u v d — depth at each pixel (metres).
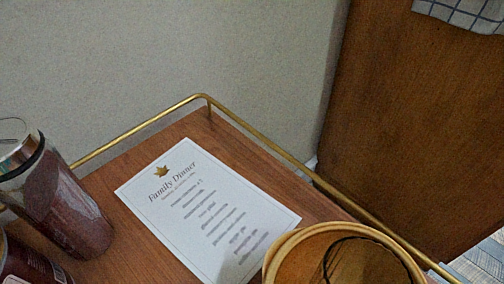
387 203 0.996
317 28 0.674
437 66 0.628
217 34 0.474
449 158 0.723
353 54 0.789
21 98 0.310
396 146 0.842
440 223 0.854
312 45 0.700
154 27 0.386
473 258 1.036
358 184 1.064
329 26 0.707
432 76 0.650
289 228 0.324
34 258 0.222
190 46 0.449
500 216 0.688
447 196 0.786
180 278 0.287
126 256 0.302
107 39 0.348
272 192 0.358
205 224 0.329
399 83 0.728
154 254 0.305
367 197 1.062
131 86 0.413
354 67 0.810
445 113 0.671
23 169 0.189
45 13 0.282
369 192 1.040
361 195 1.083
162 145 0.413
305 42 0.671
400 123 0.790
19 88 0.303
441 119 0.687
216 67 0.516
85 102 0.373
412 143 0.792
